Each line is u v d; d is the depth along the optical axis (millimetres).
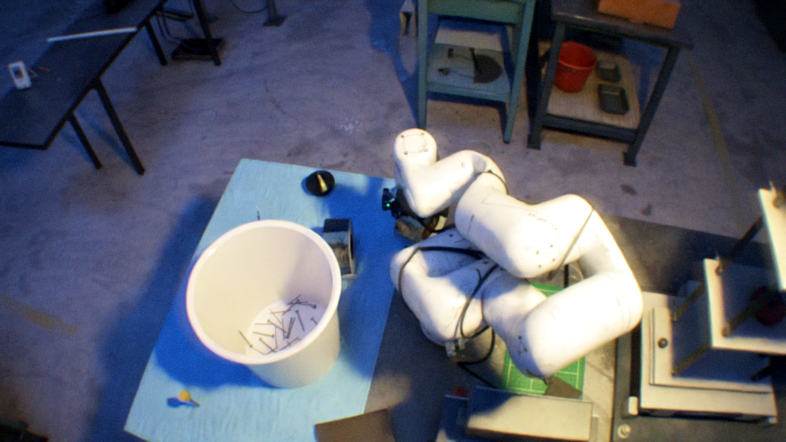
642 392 841
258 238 921
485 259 738
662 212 2112
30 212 2276
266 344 1024
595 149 2350
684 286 1003
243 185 1298
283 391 973
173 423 927
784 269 514
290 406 954
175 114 2637
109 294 1969
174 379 986
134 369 1765
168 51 3045
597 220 583
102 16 2063
